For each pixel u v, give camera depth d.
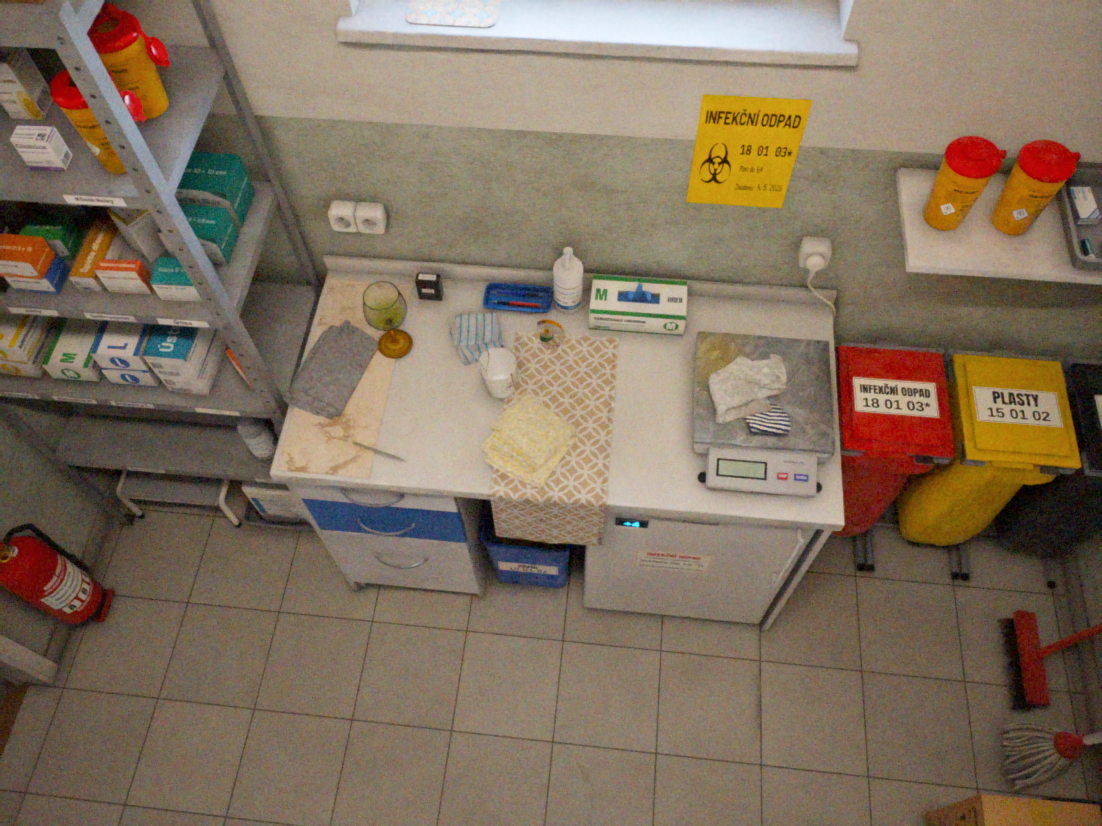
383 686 2.716
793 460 1.996
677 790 2.548
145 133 1.630
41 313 1.914
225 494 2.847
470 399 2.152
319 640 2.791
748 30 1.638
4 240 1.845
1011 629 2.729
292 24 1.722
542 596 2.840
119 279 1.867
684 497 2.010
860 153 1.842
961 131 1.767
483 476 2.050
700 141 1.859
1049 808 2.118
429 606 2.834
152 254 1.936
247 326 2.326
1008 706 2.634
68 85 1.490
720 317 2.248
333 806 2.554
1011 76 1.647
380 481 2.051
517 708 2.672
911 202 1.811
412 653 2.763
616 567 2.440
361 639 2.789
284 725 2.668
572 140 1.897
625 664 2.727
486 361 2.116
